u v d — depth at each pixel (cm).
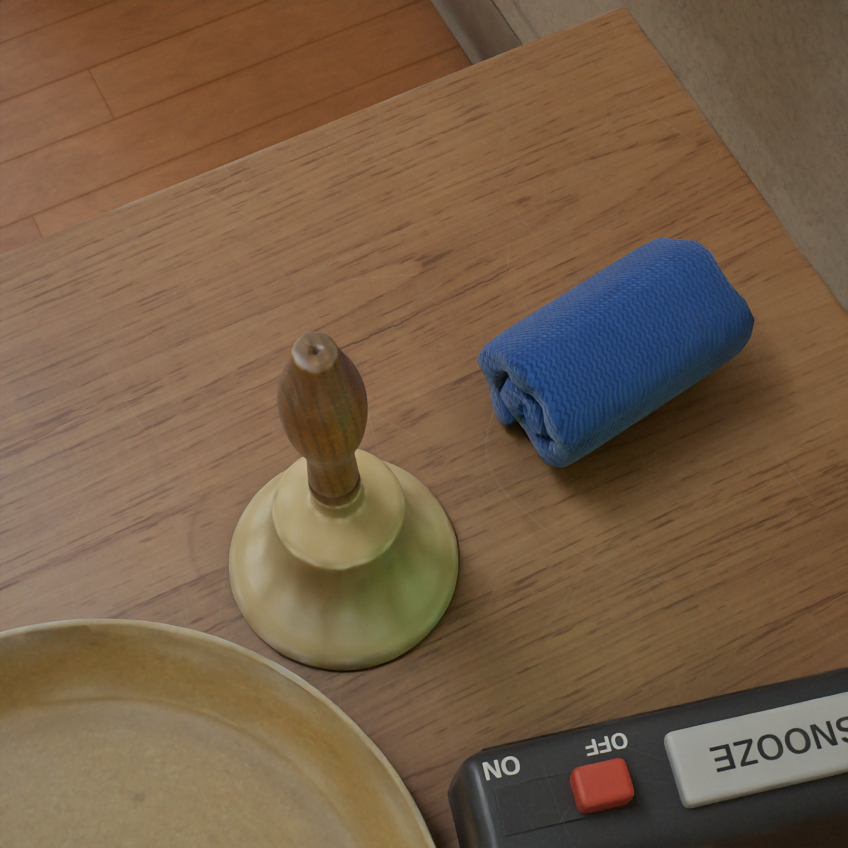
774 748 44.5
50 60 168.2
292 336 59.8
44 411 58.3
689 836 44.1
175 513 56.5
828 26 104.4
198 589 55.3
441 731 53.1
